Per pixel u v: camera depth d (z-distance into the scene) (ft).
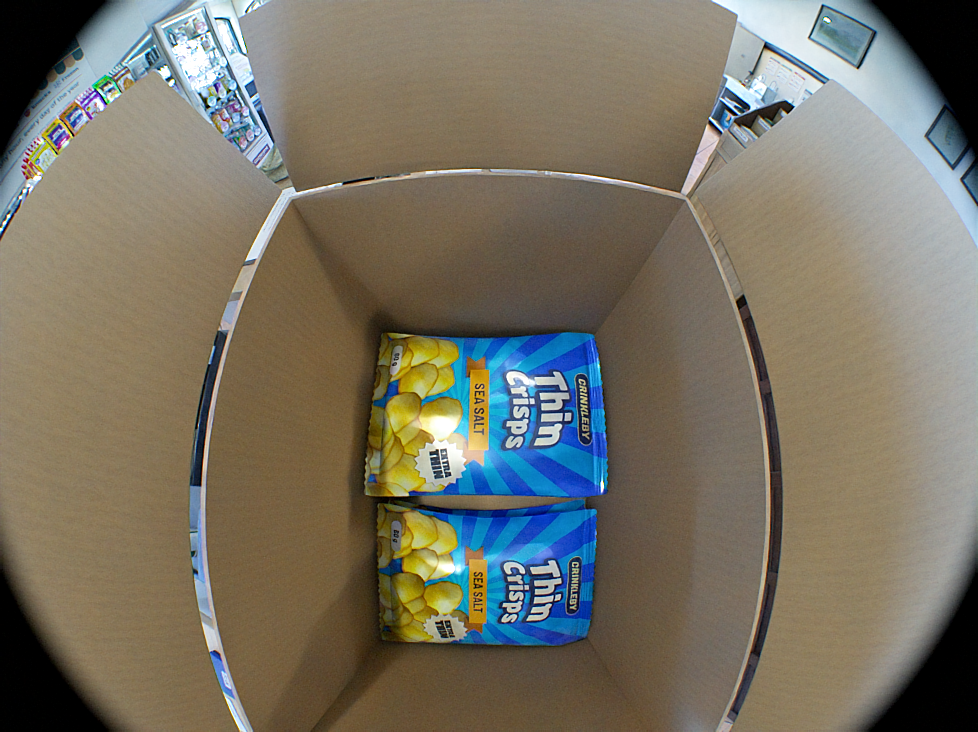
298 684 0.302
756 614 0.212
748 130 2.942
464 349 0.969
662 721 0.247
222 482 0.322
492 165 0.463
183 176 0.241
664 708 0.270
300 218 0.520
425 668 0.634
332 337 0.721
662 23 0.187
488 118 0.382
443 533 0.886
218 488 0.311
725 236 0.391
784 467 0.265
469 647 0.793
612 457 0.889
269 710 0.185
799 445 0.250
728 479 0.368
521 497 1.125
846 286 0.192
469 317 0.995
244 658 0.218
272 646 0.297
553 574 0.819
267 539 0.400
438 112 0.370
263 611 0.320
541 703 0.461
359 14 0.196
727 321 0.395
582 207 0.531
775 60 3.508
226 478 0.333
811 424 0.238
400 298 0.876
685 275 0.509
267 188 0.417
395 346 1.016
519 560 0.835
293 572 0.448
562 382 0.920
